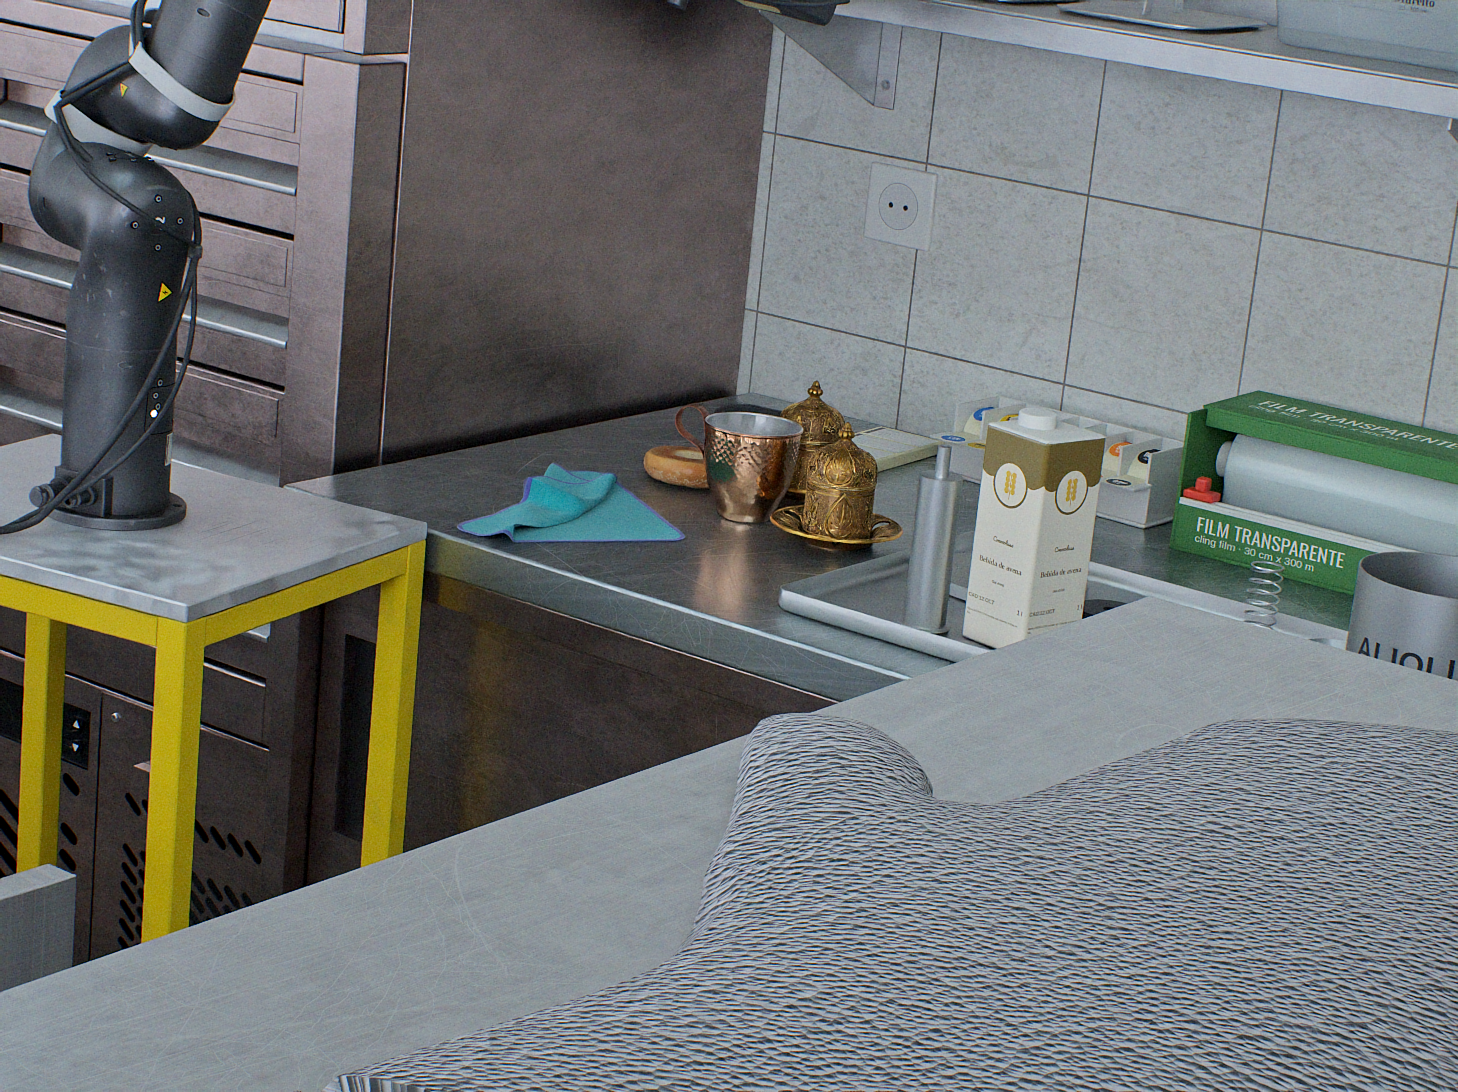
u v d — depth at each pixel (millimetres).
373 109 2948
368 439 3053
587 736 2801
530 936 550
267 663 3128
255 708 3137
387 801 2864
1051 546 2593
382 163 2976
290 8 2958
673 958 521
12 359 3280
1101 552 2984
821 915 536
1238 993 515
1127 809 604
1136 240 3204
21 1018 497
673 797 626
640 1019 486
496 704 2860
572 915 561
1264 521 2961
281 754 2996
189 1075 483
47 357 3247
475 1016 515
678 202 3363
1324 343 3097
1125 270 3217
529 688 2833
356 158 2945
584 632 2744
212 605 2539
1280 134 3090
